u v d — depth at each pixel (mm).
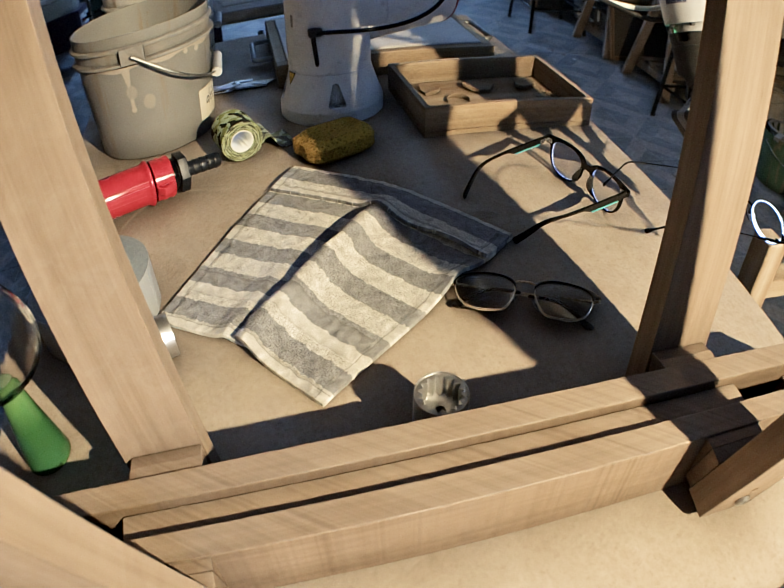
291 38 735
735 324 574
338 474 409
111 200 634
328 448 411
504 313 575
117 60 647
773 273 677
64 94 274
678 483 460
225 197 703
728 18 311
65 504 381
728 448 412
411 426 422
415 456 417
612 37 3124
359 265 606
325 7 683
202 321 564
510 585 415
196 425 419
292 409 507
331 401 512
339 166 739
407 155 755
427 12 704
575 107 799
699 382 446
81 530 212
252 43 993
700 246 421
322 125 741
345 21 707
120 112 713
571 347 549
